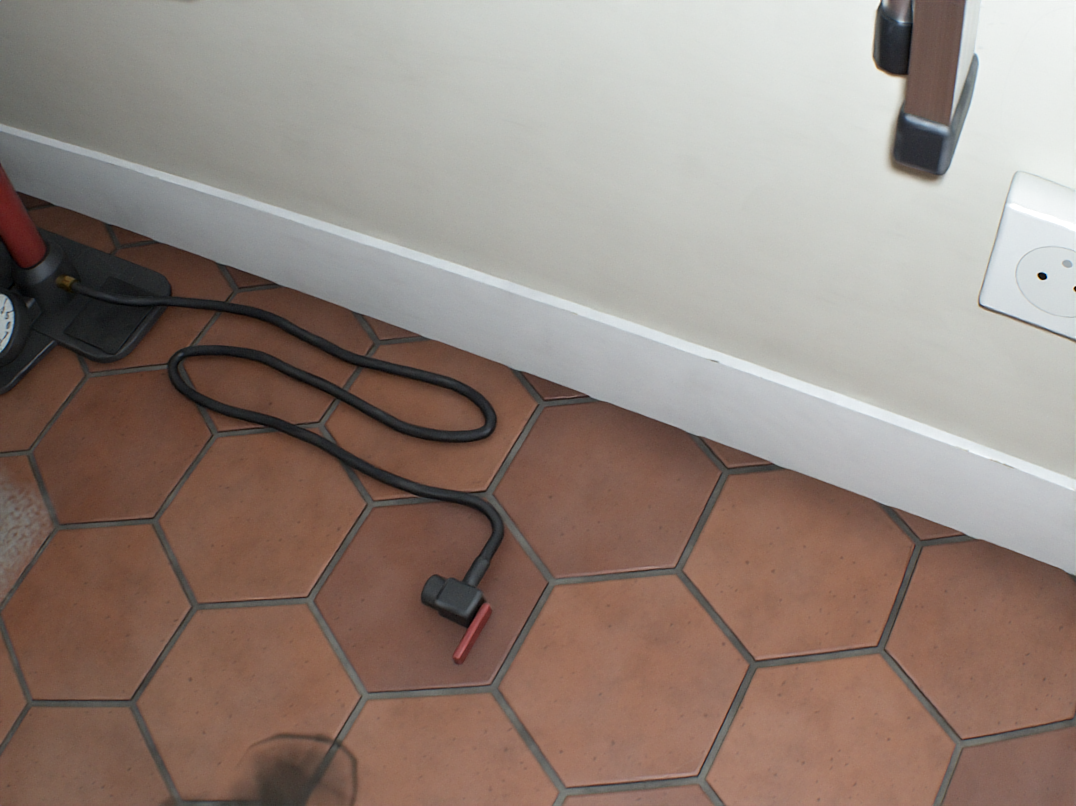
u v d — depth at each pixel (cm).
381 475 86.5
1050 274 53.8
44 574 85.5
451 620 79.5
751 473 84.3
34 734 77.5
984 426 70.2
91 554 86.1
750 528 81.6
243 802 73.4
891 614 76.6
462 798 72.4
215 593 83.2
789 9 53.2
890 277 64.4
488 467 87.0
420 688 77.3
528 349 88.9
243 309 97.9
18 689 79.8
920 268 62.6
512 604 80.3
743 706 74.0
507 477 86.4
